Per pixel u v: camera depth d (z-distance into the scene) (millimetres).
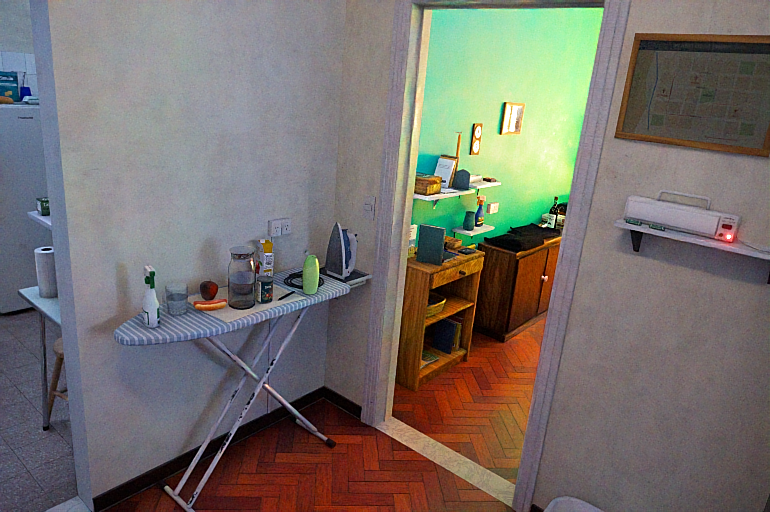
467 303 3675
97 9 1825
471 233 3813
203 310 2179
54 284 2485
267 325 2777
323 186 2831
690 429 1972
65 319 2101
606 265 2061
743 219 1756
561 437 2308
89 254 2009
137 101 2002
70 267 1976
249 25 2271
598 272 2085
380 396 3006
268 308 2265
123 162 2019
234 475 2580
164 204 2184
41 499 2341
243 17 2241
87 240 1991
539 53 4239
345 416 3105
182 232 2277
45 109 1871
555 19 4298
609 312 2085
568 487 2329
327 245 2966
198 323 2084
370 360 2949
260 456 2722
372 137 2679
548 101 4568
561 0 2004
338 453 2795
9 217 3732
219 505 2395
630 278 2014
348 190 2844
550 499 2396
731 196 1766
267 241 2502
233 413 2752
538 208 4961
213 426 2468
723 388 1879
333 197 2907
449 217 3842
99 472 2264
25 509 2282
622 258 2019
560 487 2353
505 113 4034
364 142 2717
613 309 2074
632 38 1869
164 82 2060
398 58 2484
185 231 2287
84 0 1789
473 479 2695
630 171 1949
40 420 2840
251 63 2324
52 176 1935
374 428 3021
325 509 2426
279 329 2849
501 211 4422
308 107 2622
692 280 1882
